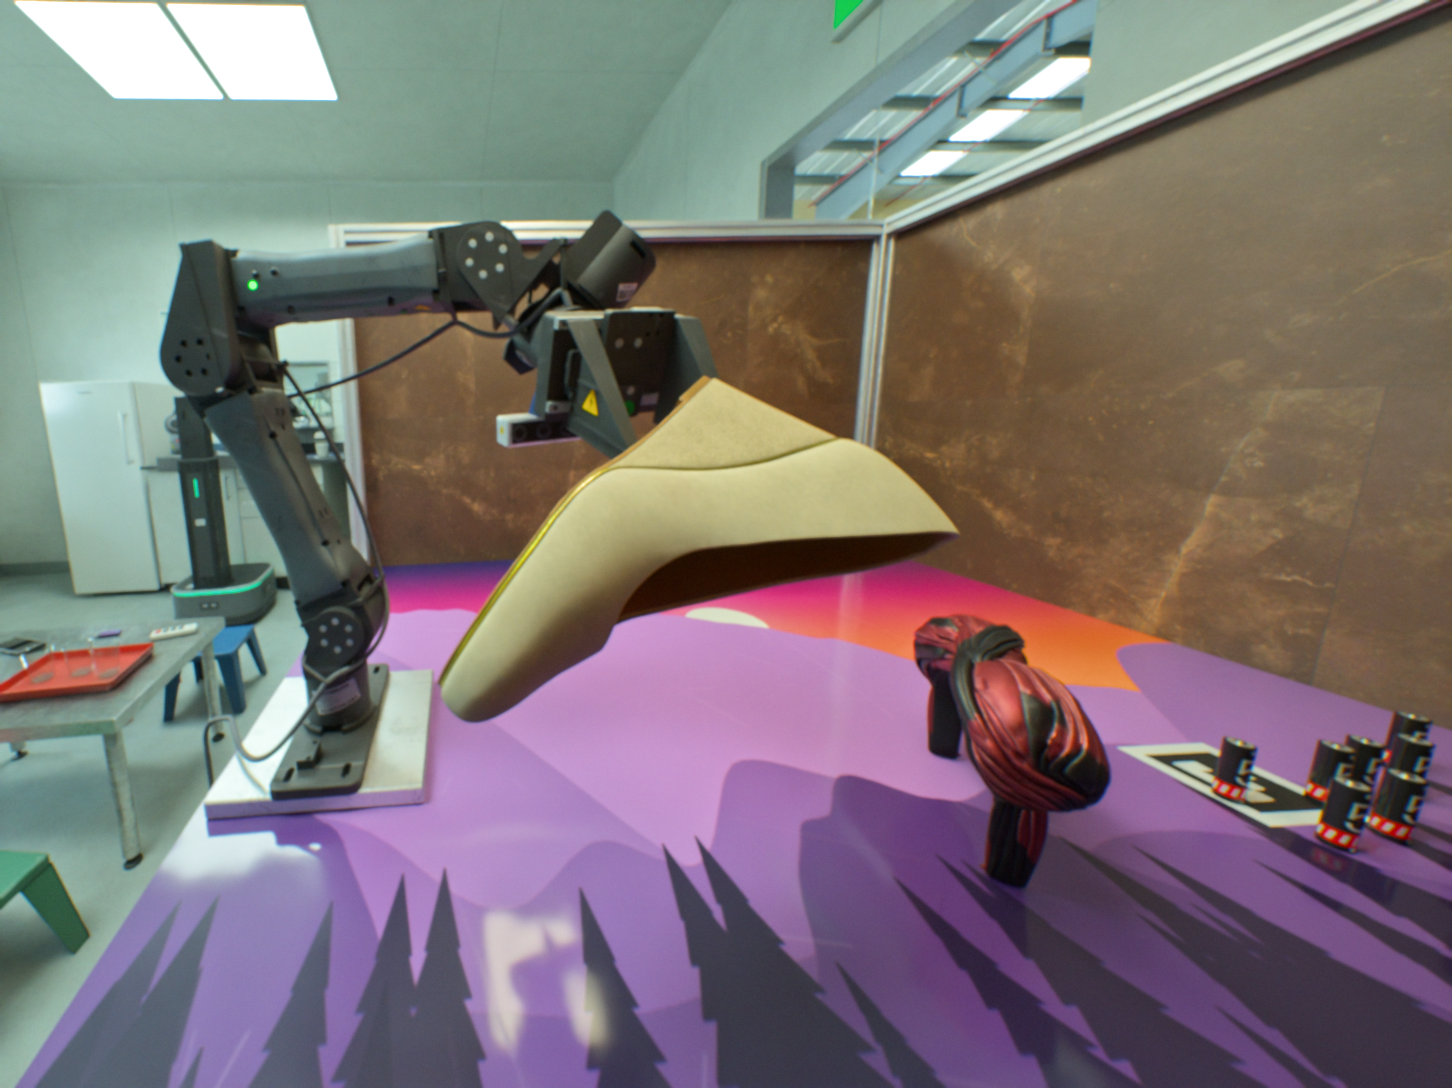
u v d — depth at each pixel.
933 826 0.347
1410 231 0.436
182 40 2.084
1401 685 0.449
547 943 0.279
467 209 3.477
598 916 0.293
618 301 0.372
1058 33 7.472
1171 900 0.291
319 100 2.503
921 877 0.310
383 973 0.267
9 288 3.356
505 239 0.353
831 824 0.352
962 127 10.195
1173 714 0.460
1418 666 0.440
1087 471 0.666
